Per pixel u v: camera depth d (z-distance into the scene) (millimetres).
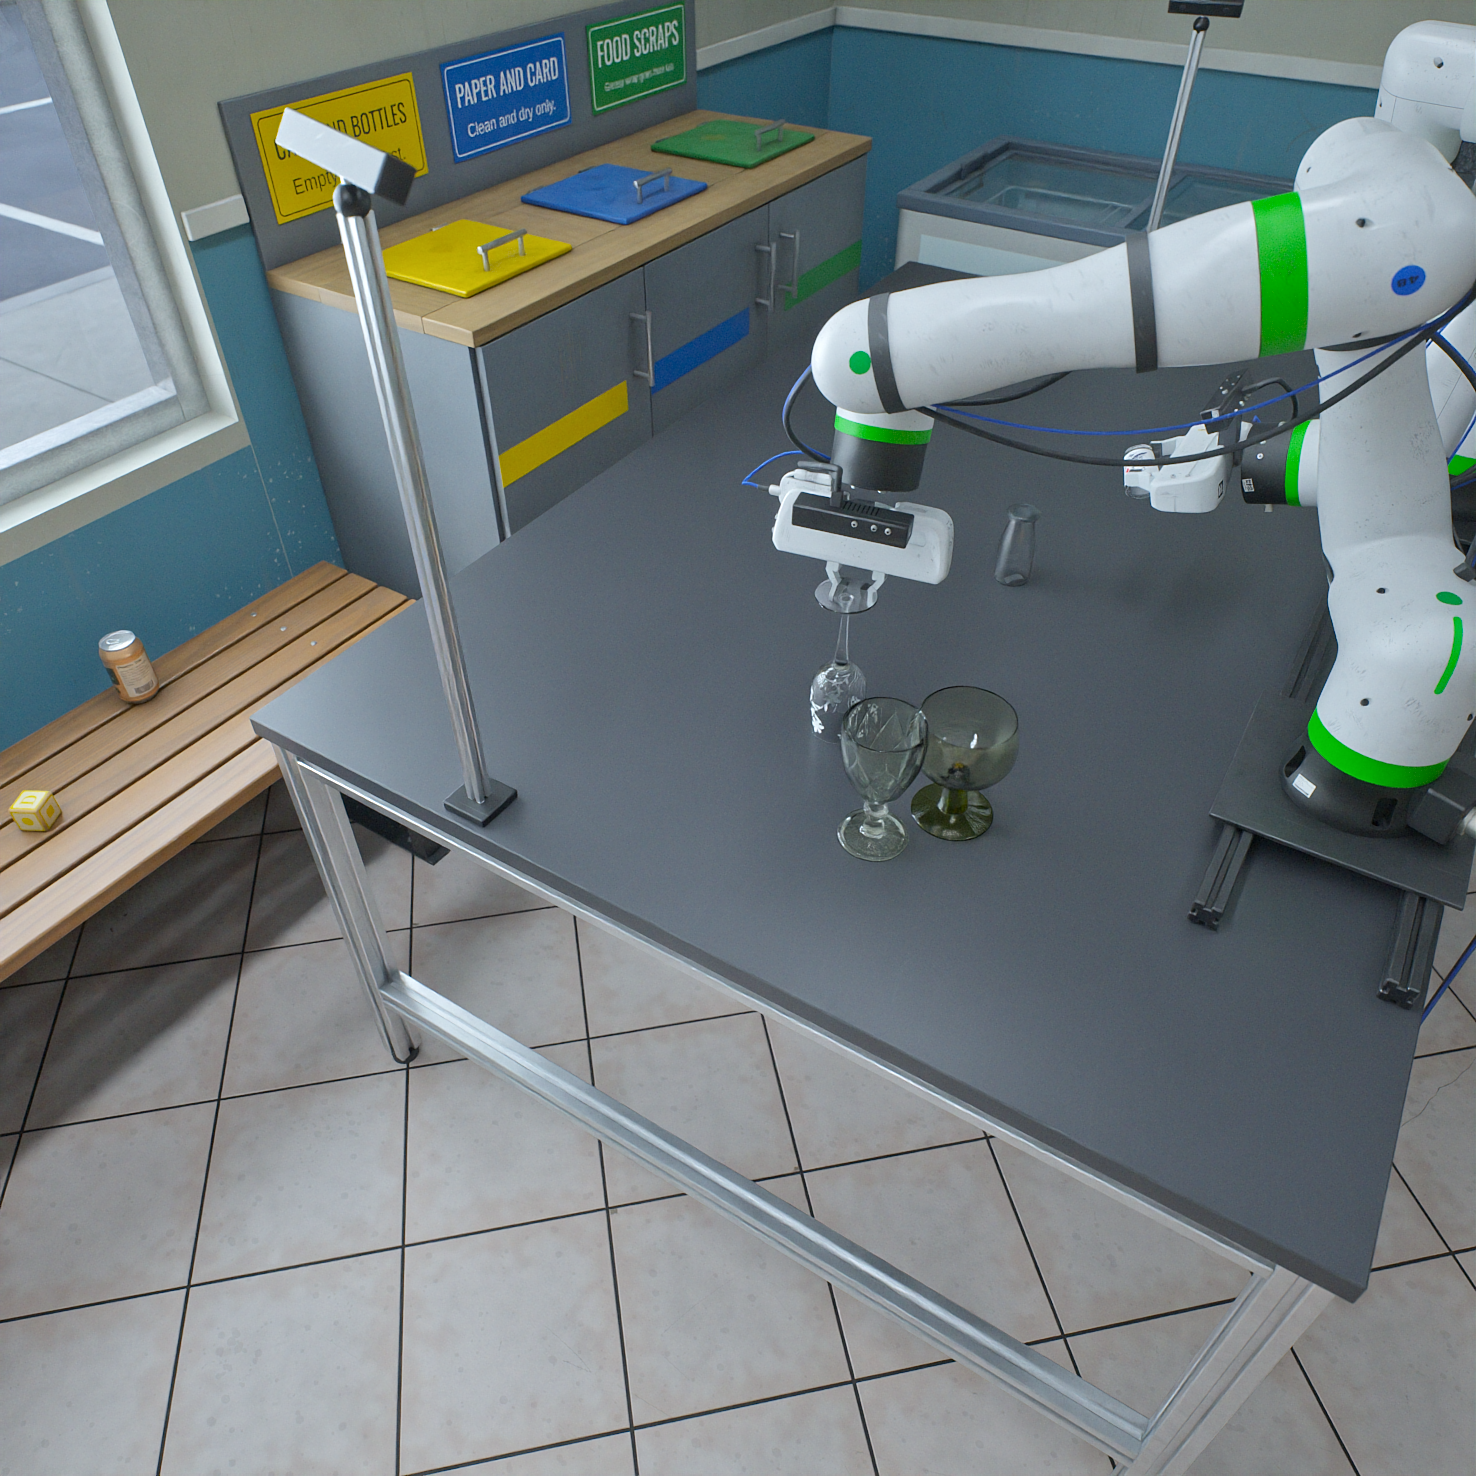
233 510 2093
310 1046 1928
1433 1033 1939
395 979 1762
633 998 1998
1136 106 2868
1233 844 1202
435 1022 1702
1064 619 1549
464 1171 1759
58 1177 1754
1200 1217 944
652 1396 1521
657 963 2055
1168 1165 960
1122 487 1817
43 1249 1671
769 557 1667
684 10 2604
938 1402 1514
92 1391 1528
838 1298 1615
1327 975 1106
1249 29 2651
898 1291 1417
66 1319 1597
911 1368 1547
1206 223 912
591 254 2010
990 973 1109
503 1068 1650
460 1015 1711
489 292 1876
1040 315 964
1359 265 863
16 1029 1955
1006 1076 1024
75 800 1737
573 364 1988
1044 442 1933
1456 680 1062
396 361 938
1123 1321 1592
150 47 1679
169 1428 1494
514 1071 1640
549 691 1436
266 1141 1798
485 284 1875
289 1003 1993
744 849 1233
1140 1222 1696
